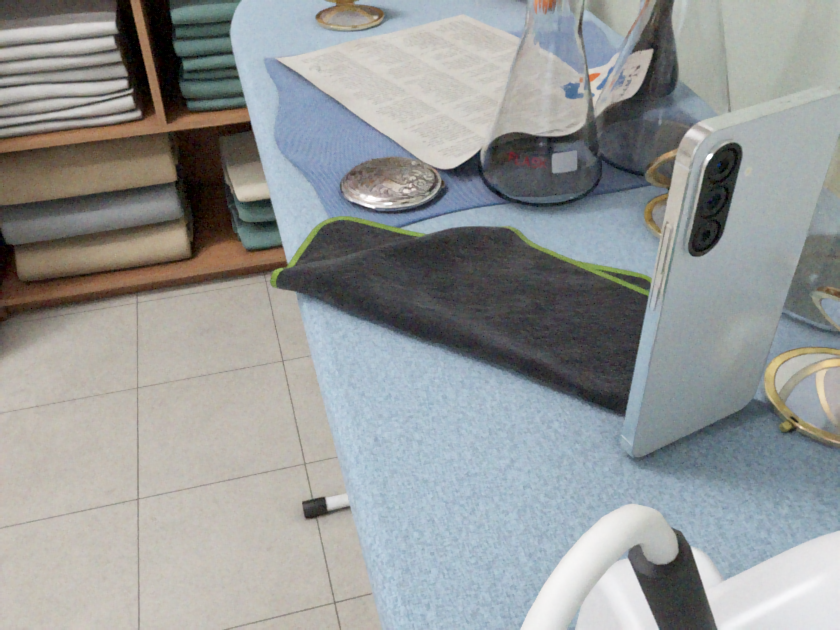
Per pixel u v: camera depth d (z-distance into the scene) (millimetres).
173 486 1498
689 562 155
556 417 398
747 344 367
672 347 337
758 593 187
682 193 287
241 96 1761
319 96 691
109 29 1605
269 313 1893
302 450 1562
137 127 1707
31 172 1747
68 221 1830
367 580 1339
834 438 379
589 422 395
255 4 888
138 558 1378
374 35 809
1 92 1622
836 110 304
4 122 1655
